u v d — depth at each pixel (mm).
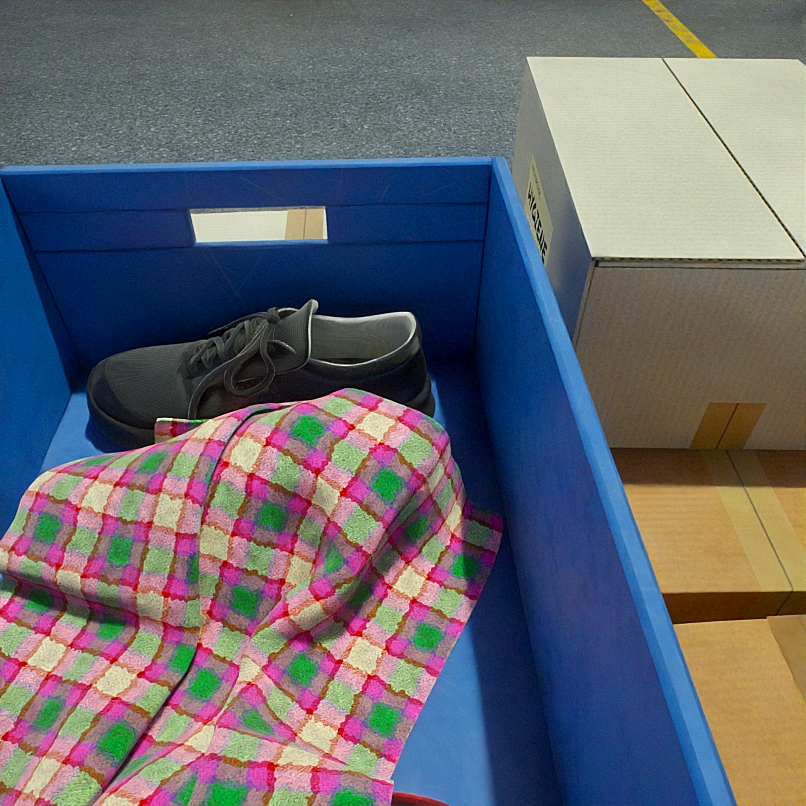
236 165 531
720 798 221
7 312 527
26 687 441
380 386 560
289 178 537
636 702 274
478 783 406
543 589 423
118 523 459
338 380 552
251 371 553
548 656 416
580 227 511
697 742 233
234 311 623
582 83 708
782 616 504
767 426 597
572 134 621
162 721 426
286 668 437
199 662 453
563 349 378
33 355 566
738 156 591
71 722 409
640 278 492
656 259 481
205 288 604
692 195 542
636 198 538
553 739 411
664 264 483
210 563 456
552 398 386
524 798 401
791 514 571
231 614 462
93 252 573
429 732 427
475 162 538
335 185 543
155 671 440
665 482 595
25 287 556
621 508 302
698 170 572
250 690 403
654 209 526
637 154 593
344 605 457
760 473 601
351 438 452
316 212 912
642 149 600
